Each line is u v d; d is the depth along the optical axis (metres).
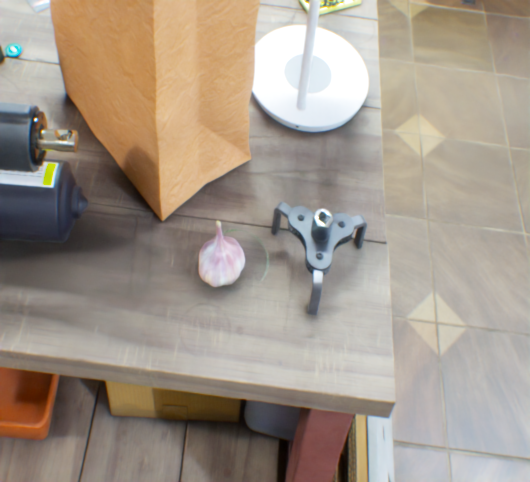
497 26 2.431
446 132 2.118
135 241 0.849
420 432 1.576
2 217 0.769
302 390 0.759
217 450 1.304
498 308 1.779
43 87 0.982
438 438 1.572
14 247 0.829
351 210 0.903
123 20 0.724
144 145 0.811
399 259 1.840
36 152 0.724
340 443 0.906
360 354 0.788
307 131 0.976
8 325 0.773
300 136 0.970
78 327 0.778
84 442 1.292
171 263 0.836
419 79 2.244
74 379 1.359
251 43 0.804
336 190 0.920
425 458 1.543
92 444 1.291
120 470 1.269
